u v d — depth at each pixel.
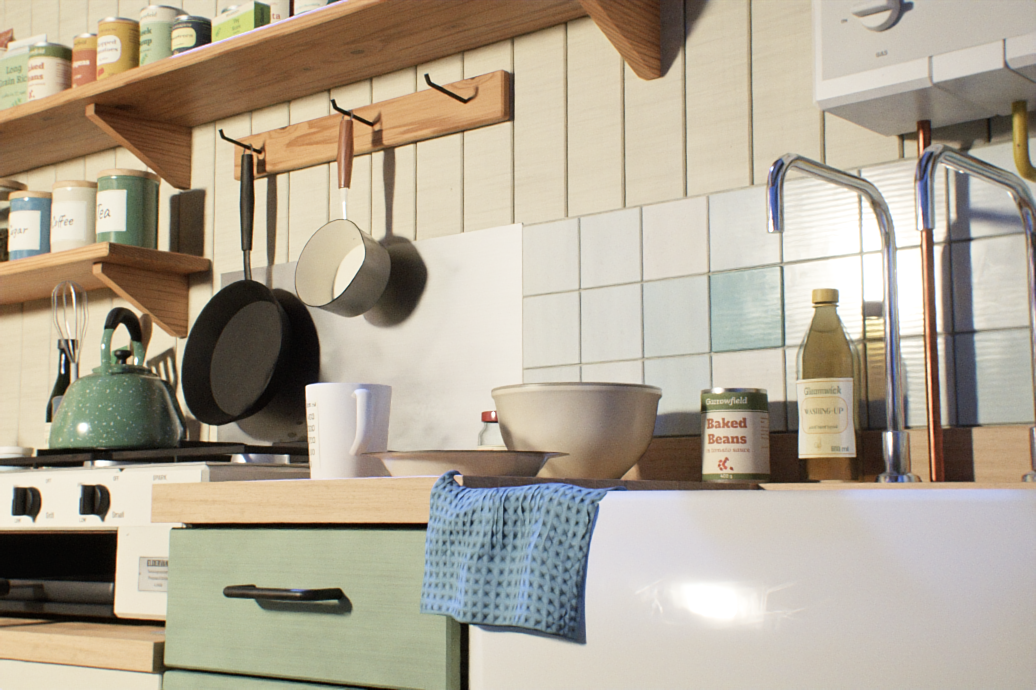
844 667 0.948
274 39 2.032
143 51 2.281
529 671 1.118
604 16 1.772
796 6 1.730
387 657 1.268
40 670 1.611
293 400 2.255
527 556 1.113
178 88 2.269
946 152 1.280
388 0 1.879
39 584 1.766
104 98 2.328
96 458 1.843
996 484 1.396
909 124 1.568
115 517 1.669
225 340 2.335
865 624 0.941
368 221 2.185
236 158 2.375
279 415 2.273
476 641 1.158
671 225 1.808
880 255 1.619
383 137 2.149
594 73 1.922
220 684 1.411
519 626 1.095
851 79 1.477
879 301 1.614
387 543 1.281
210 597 1.435
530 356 1.938
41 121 2.468
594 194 1.902
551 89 1.969
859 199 1.644
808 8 1.719
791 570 0.979
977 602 0.896
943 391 1.558
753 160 1.750
